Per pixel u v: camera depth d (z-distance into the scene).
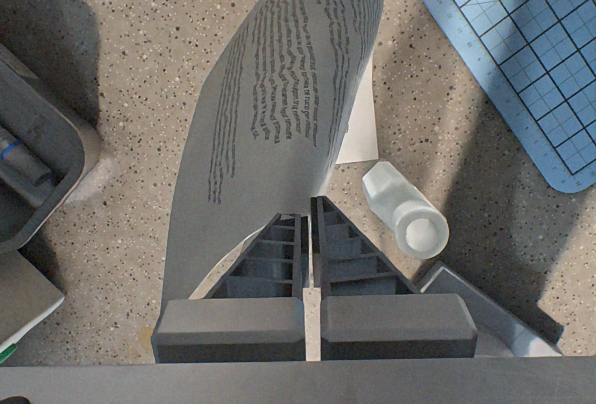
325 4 0.246
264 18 0.266
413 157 0.386
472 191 0.389
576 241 0.393
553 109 0.369
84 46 0.383
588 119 0.369
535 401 0.070
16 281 0.388
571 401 0.070
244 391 0.074
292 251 0.124
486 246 0.398
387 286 0.109
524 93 0.367
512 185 0.386
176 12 0.373
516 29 0.358
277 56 0.213
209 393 0.073
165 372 0.077
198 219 0.187
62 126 0.330
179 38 0.377
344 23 0.240
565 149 0.374
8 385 0.076
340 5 0.250
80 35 0.381
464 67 0.369
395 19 0.365
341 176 0.393
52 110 0.328
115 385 0.075
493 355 0.336
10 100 0.393
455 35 0.361
